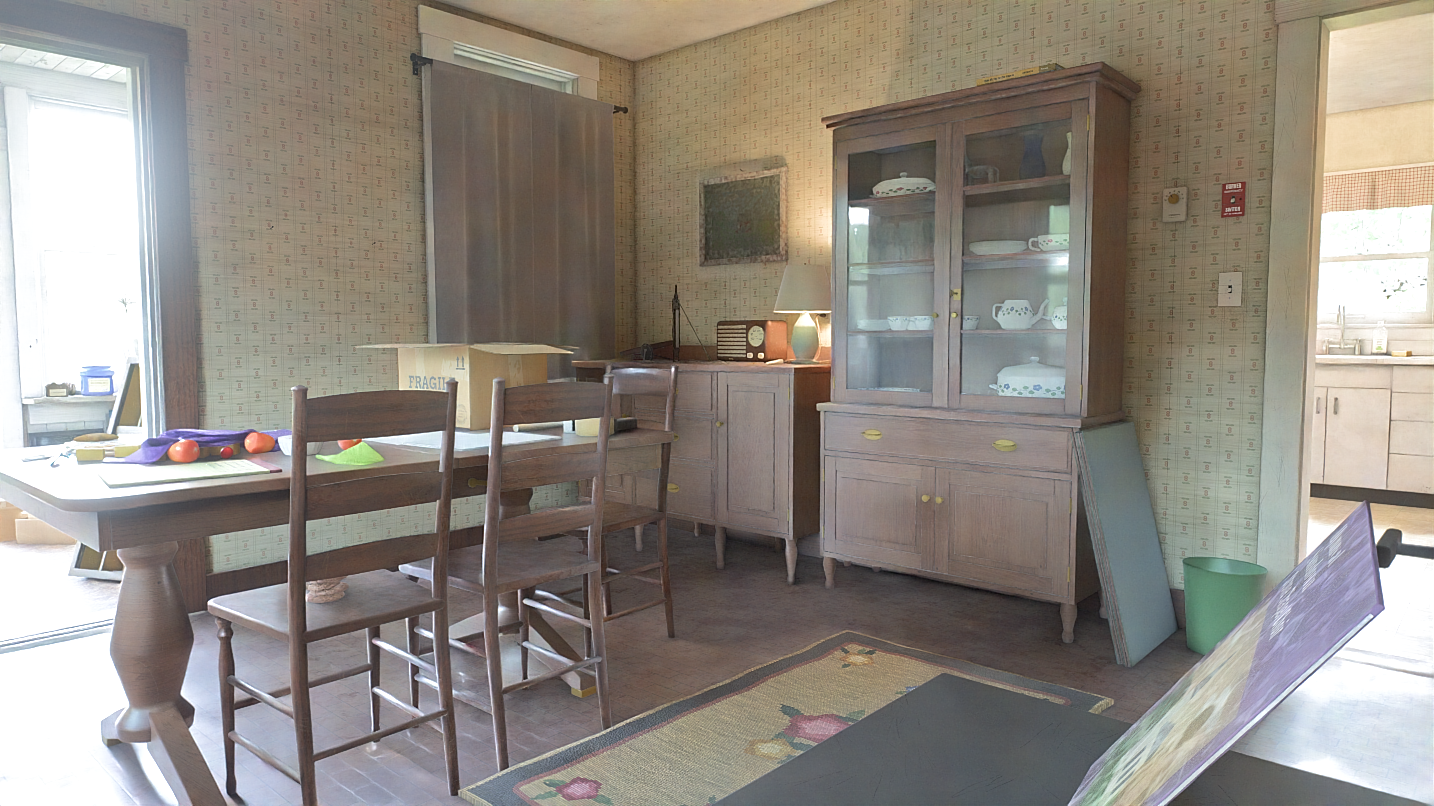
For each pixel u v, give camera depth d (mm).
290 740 2328
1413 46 4698
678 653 2966
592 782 2090
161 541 1684
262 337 3556
